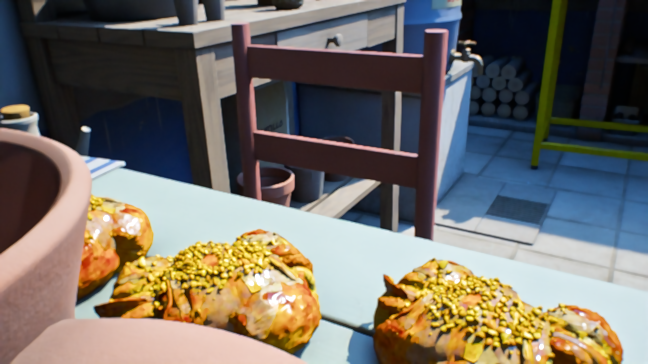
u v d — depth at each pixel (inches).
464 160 96.66
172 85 38.77
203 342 2.45
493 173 98.48
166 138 61.28
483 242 75.33
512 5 131.58
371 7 56.88
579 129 113.53
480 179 95.07
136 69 40.04
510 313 10.61
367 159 33.73
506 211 83.25
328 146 34.81
